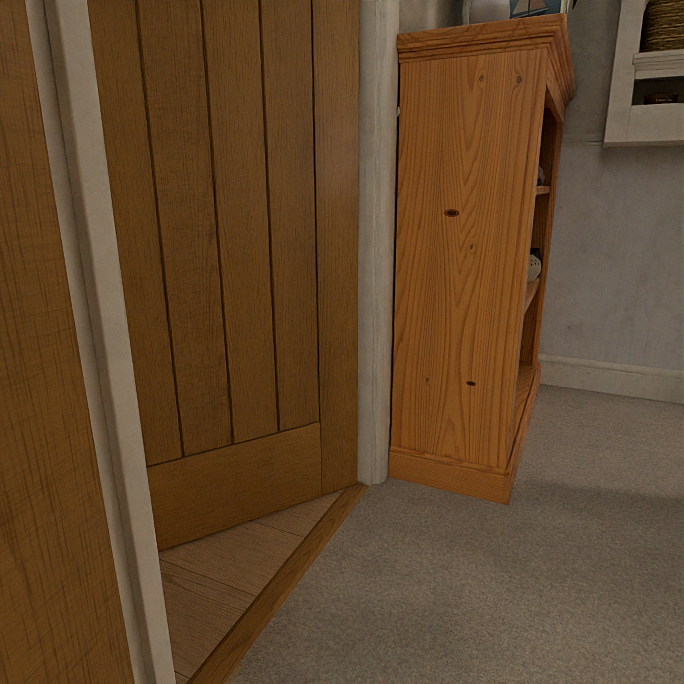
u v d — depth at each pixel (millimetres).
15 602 285
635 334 1854
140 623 436
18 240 266
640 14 1371
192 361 1030
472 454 1282
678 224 1710
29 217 271
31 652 298
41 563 299
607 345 1904
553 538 1140
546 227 1817
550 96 1222
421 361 1274
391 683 808
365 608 955
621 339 1878
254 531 1172
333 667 836
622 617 928
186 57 888
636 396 1893
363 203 1159
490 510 1242
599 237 1821
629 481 1358
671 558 1074
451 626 913
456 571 1045
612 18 1637
